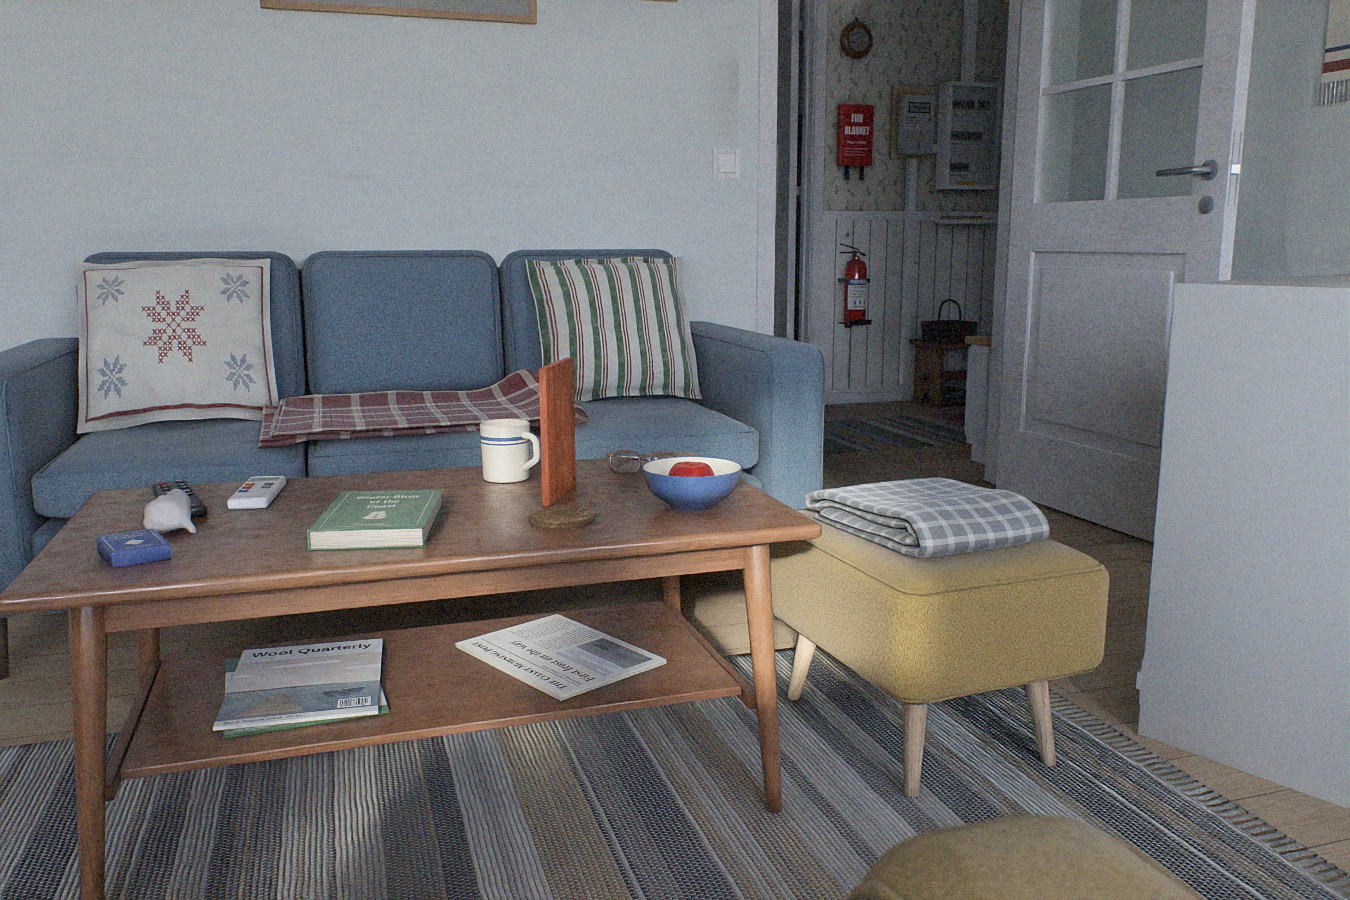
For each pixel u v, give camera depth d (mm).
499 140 2953
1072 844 421
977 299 5699
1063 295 3251
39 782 1674
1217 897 1375
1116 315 3049
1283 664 1644
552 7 2933
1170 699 1789
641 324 2671
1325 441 1560
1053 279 3288
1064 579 1597
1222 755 1734
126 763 1346
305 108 2790
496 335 2759
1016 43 3440
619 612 1887
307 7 2733
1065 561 1621
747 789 1648
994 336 3669
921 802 1609
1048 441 3355
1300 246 2708
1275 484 1621
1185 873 1427
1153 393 2937
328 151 2825
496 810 1589
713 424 2409
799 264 5822
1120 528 3084
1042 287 3339
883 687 1575
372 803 1610
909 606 1511
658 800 1616
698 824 1550
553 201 3027
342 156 2838
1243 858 1462
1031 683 1702
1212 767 1726
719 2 3071
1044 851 416
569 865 1449
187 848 1491
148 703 1520
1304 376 1571
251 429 2334
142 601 1233
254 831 1534
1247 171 2849
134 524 1489
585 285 2666
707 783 1667
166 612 1288
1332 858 1472
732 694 1572
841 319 5477
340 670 1610
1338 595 1572
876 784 1662
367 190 2872
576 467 1856
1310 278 1886
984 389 4026
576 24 2961
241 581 1260
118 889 1397
